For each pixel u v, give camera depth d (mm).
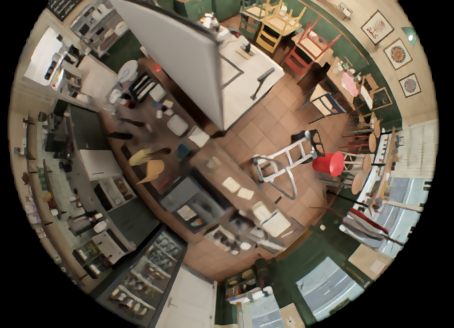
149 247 924
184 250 1284
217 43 151
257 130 1856
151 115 964
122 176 1638
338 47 1389
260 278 985
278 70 1201
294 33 1704
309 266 791
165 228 1492
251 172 1758
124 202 1303
